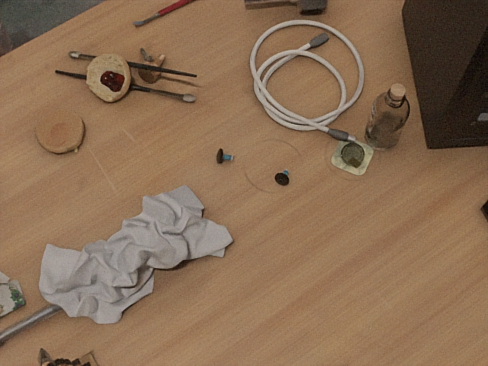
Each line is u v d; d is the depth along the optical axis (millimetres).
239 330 769
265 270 795
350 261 800
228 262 798
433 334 770
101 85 866
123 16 923
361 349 763
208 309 778
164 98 878
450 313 779
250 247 805
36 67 892
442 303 783
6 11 1834
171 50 904
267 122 867
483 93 751
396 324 774
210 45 908
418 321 775
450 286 791
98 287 779
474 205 828
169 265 757
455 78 733
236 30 917
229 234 794
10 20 1823
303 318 775
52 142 837
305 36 915
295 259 801
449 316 778
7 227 811
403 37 916
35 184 832
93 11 926
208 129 862
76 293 771
